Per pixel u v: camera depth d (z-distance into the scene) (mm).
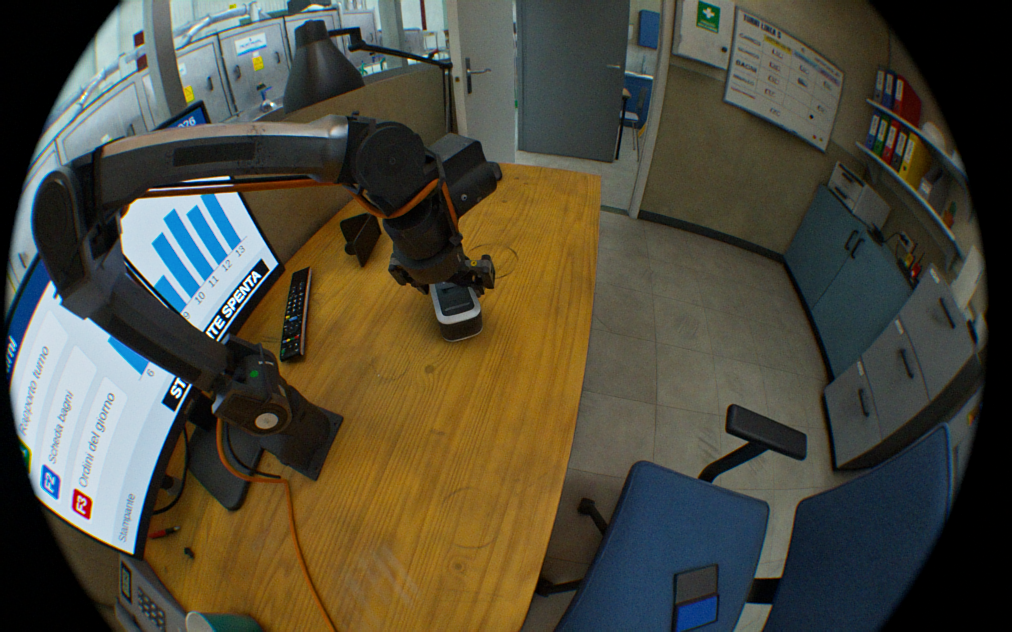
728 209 1650
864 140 630
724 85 1058
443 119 1172
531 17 1753
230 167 125
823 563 174
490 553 267
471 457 341
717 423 1026
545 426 363
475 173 264
